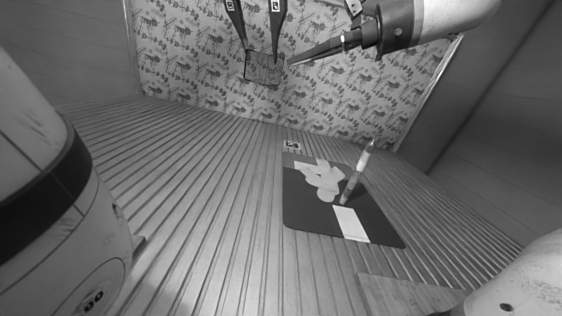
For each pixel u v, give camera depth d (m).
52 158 0.079
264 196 0.545
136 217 0.388
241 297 0.311
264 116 1.247
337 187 0.654
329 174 0.761
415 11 0.320
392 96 1.166
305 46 1.052
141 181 0.486
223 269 0.334
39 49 1.263
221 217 0.439
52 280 0.085
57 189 0.079
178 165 0.586
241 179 0.597
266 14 0.988
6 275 0.068
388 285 0.361
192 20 1.009
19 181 0.067
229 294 0.301
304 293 0.328
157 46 1.071
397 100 1.177
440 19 0.316
